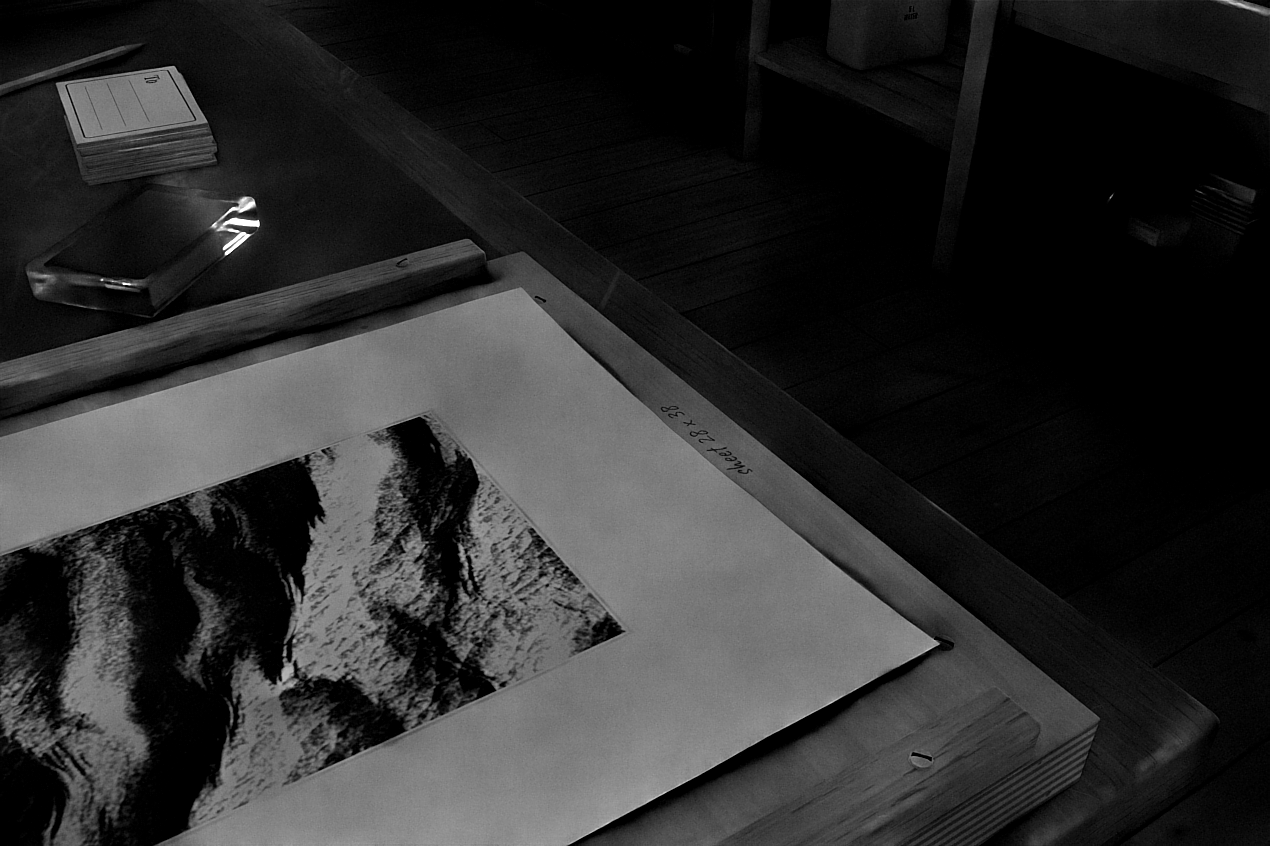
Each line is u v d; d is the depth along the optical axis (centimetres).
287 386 51.7
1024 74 193.1
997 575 47.6
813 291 220.5
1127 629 151.0
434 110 291.4
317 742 36.6
